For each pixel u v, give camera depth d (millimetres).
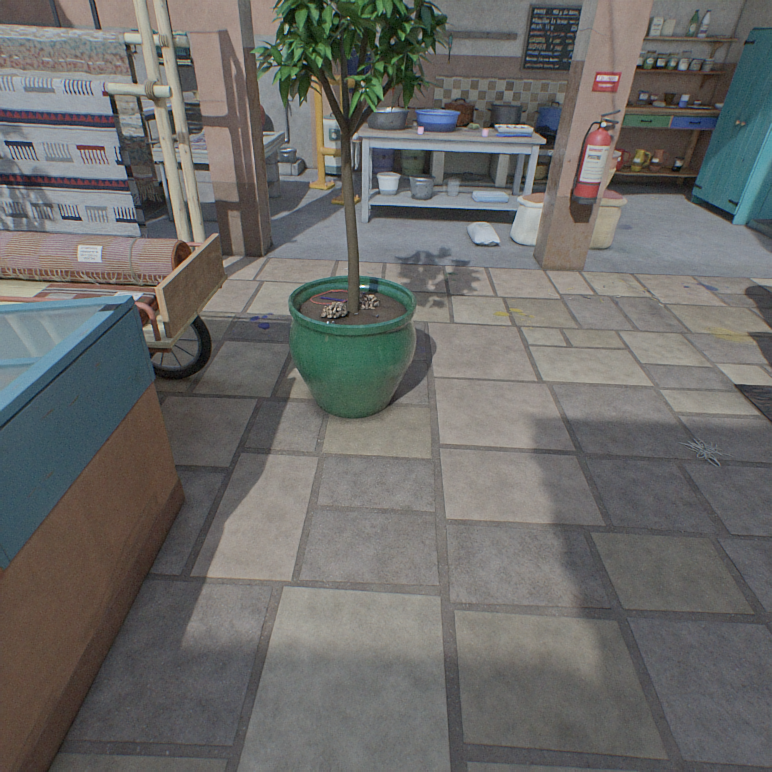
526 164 6087
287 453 1935
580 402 2283
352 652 1301
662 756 1137
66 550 1092
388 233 4311
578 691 1243
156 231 4128
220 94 3183
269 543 1576
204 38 3031
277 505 1708
